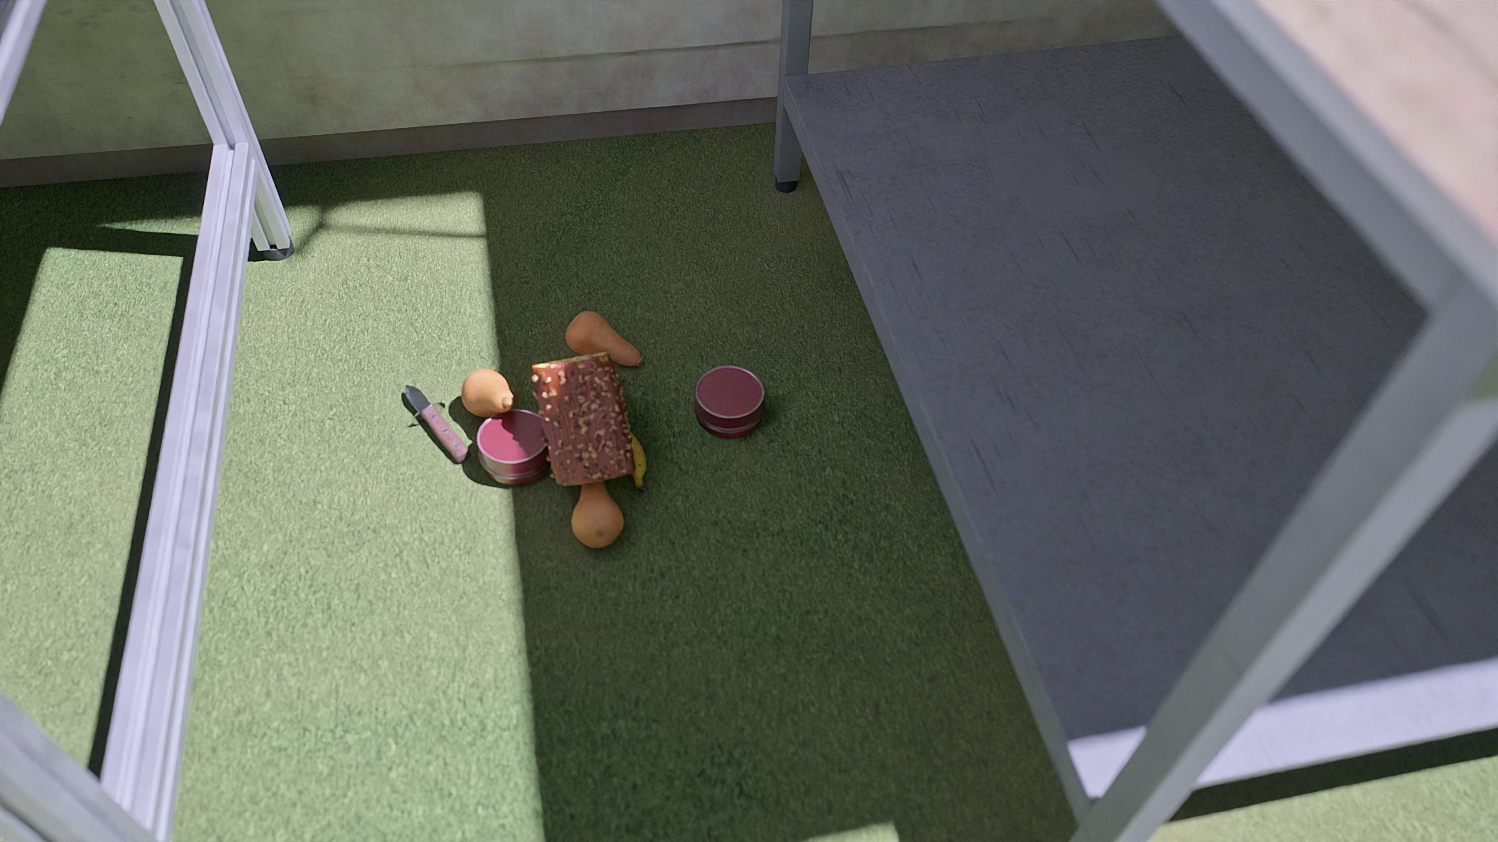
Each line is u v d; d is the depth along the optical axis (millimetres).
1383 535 619
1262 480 1254
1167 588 1158
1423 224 533
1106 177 1612
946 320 1412
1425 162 517
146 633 1106
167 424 1280
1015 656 1140
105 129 1848
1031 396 1330
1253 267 1490
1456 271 518
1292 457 1277
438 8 1798
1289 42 591
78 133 1845
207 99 1570
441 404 1585
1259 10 611
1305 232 1540
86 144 1859
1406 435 563
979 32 2017
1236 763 1036
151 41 1754
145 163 1917
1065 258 1495
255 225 1742
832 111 1706
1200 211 1566
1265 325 1418
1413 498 592
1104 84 1770
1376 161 543
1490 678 1100
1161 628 1127
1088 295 1448
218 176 1578
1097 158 1642
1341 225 1551
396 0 1766
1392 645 1121
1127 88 1763
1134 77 1784
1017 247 1507
